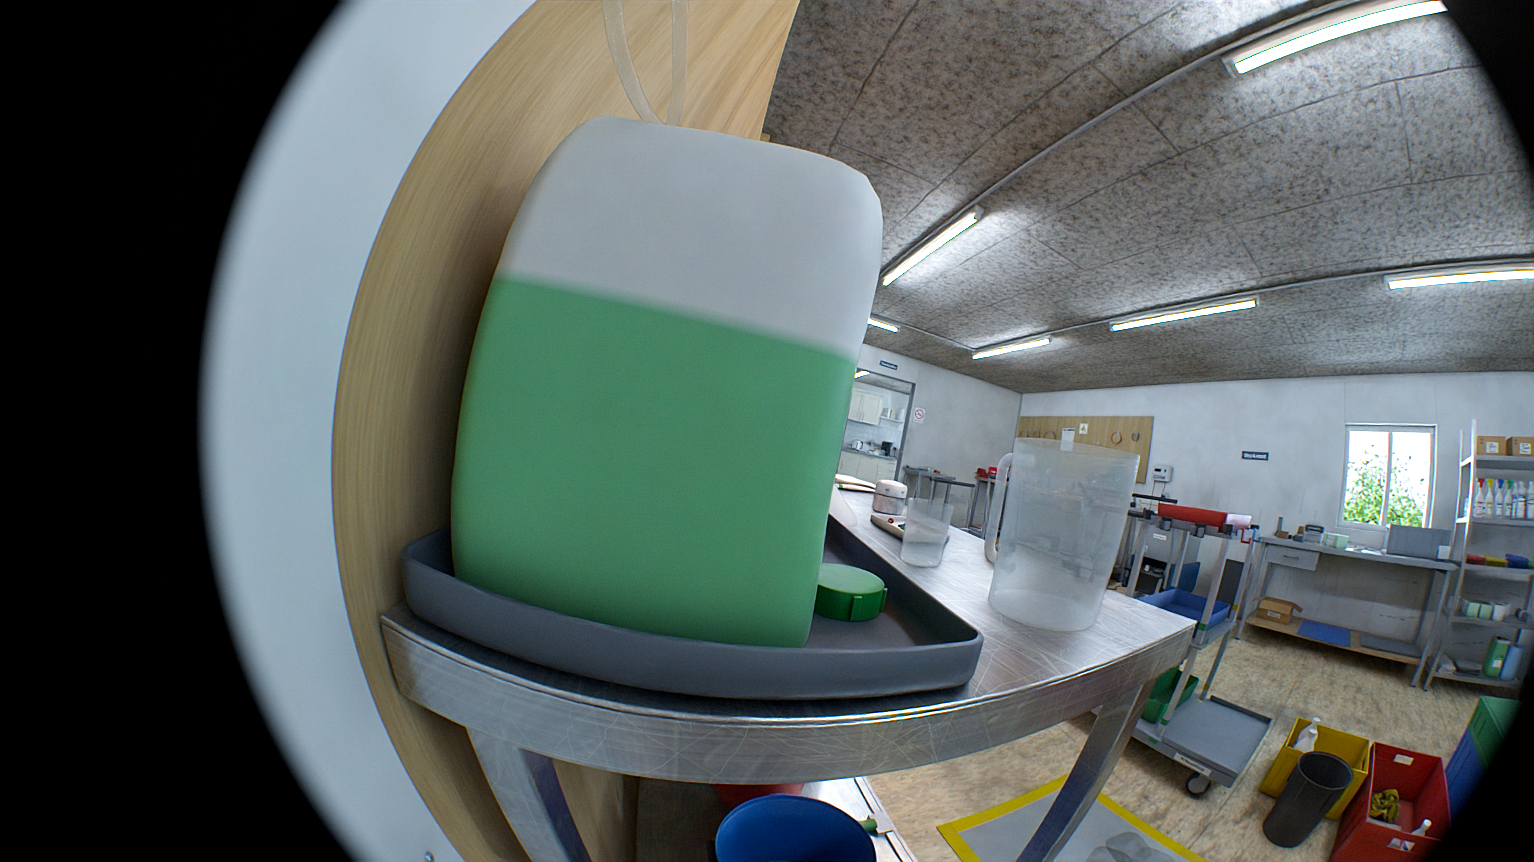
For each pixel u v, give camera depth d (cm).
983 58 91.4
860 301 17.3
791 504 15.9
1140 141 104.8
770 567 15.5
